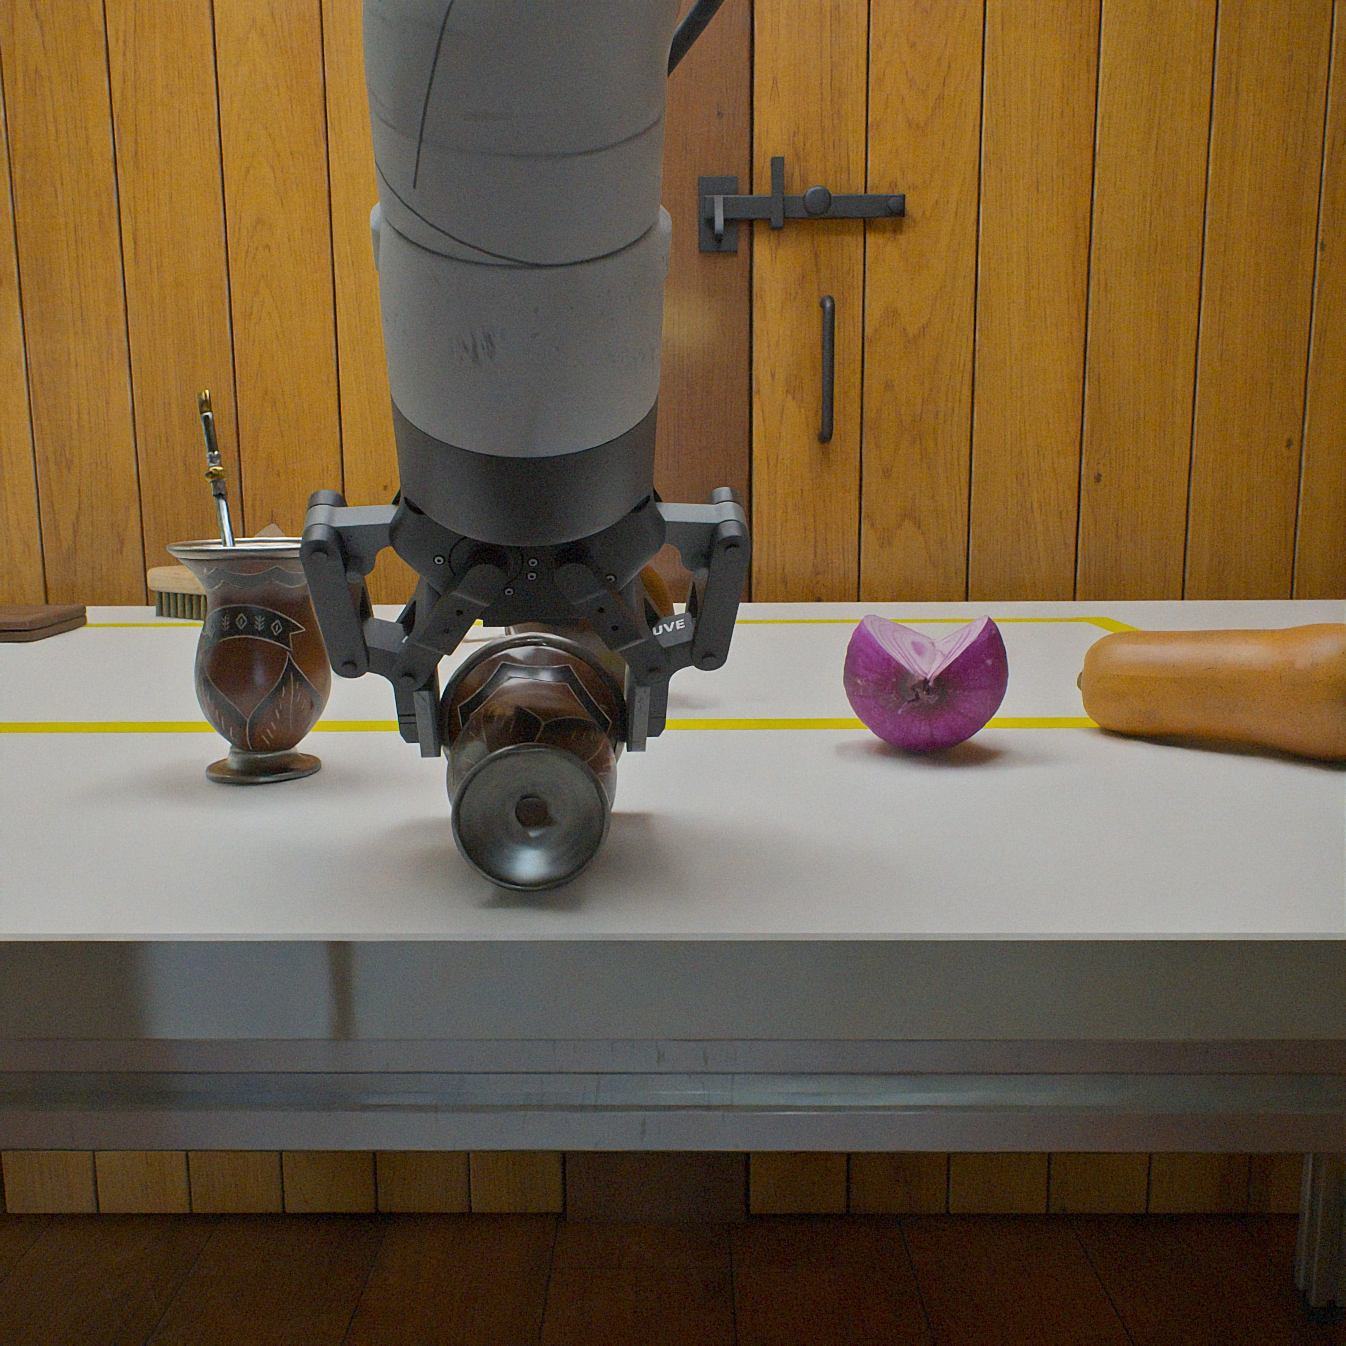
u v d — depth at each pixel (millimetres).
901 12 1214
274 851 423
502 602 402
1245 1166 1401
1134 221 1242
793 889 382
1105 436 1276
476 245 292
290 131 1236
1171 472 1281
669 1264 1344
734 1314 1264
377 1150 368
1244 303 1254
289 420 1280
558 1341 1227
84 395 1278
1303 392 1267
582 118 274
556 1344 1223
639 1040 351
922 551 1296
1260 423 1272
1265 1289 1297
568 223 290
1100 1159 1401
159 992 350
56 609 1005
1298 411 1270
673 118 1231
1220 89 1222
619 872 399
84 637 973
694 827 448
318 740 596
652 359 337
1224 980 345
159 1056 364
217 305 1263
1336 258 1246
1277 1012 346
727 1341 1225
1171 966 344
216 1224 1421
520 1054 362
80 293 1262
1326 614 1063
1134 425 1274
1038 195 1239
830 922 354
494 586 385
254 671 502
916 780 513
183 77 1229
